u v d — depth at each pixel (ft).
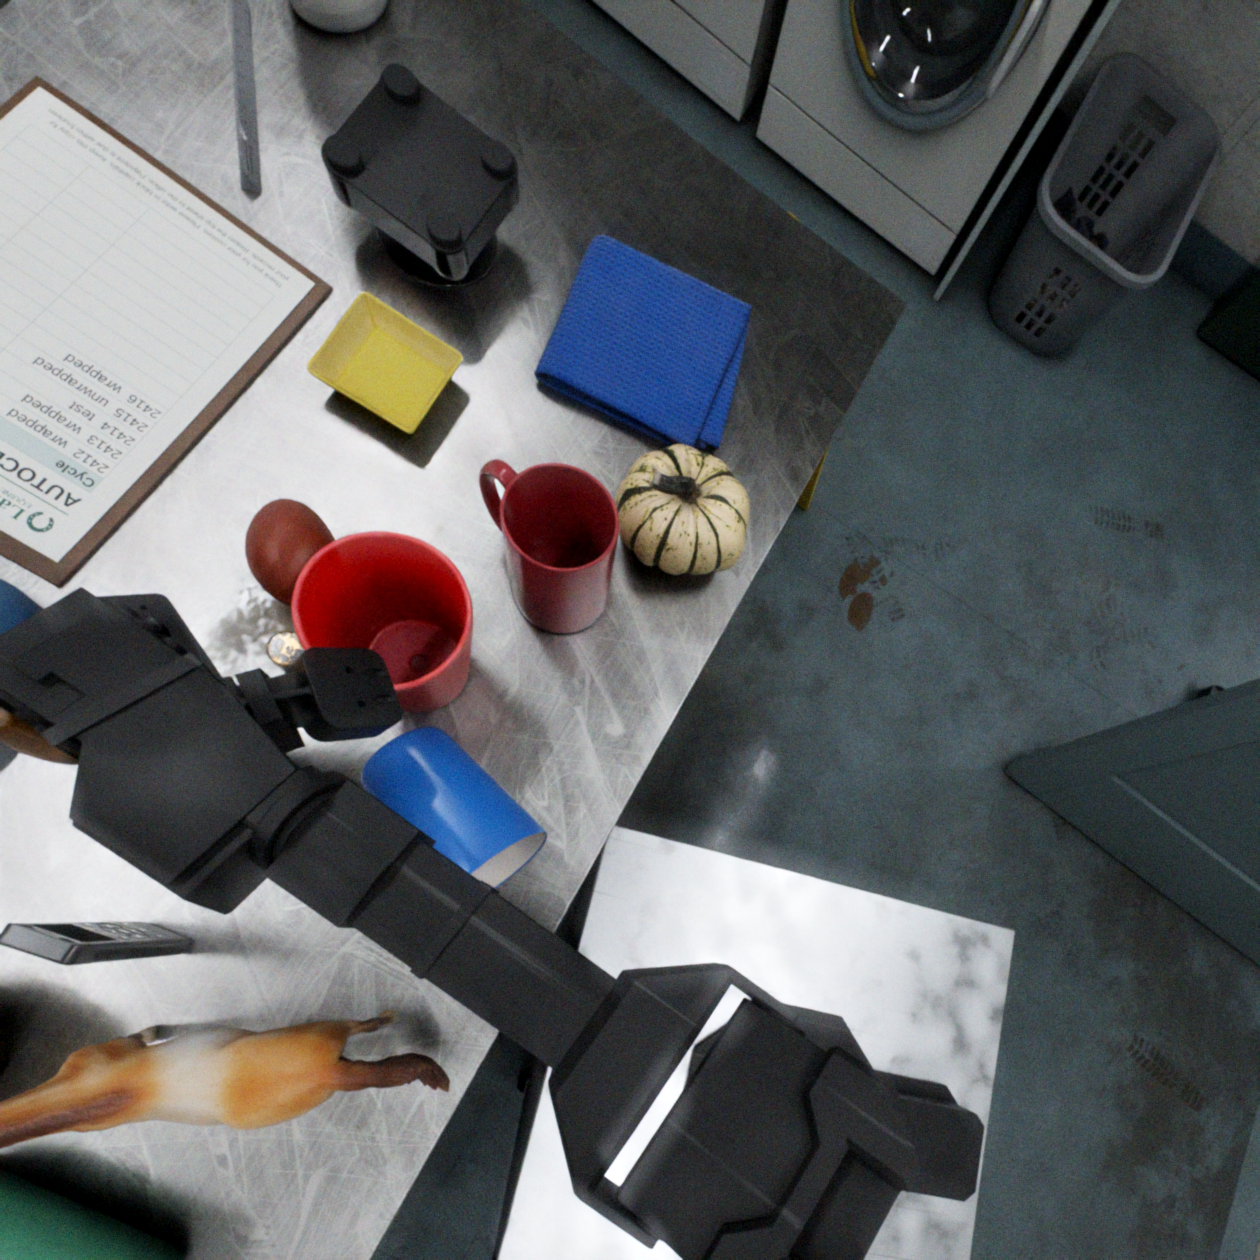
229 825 0.706
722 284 1.911
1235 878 4.833
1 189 1.511
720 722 4.886
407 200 1.561
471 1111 4.190
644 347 1.788
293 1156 1.409
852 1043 2.065
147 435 1.511
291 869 0.737
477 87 1.811
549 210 1.816
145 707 0.722
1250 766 3.928
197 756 0.719
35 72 1.570
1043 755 4.960
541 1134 1.859
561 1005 0.768
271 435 1.582
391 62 1.765
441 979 0.752
